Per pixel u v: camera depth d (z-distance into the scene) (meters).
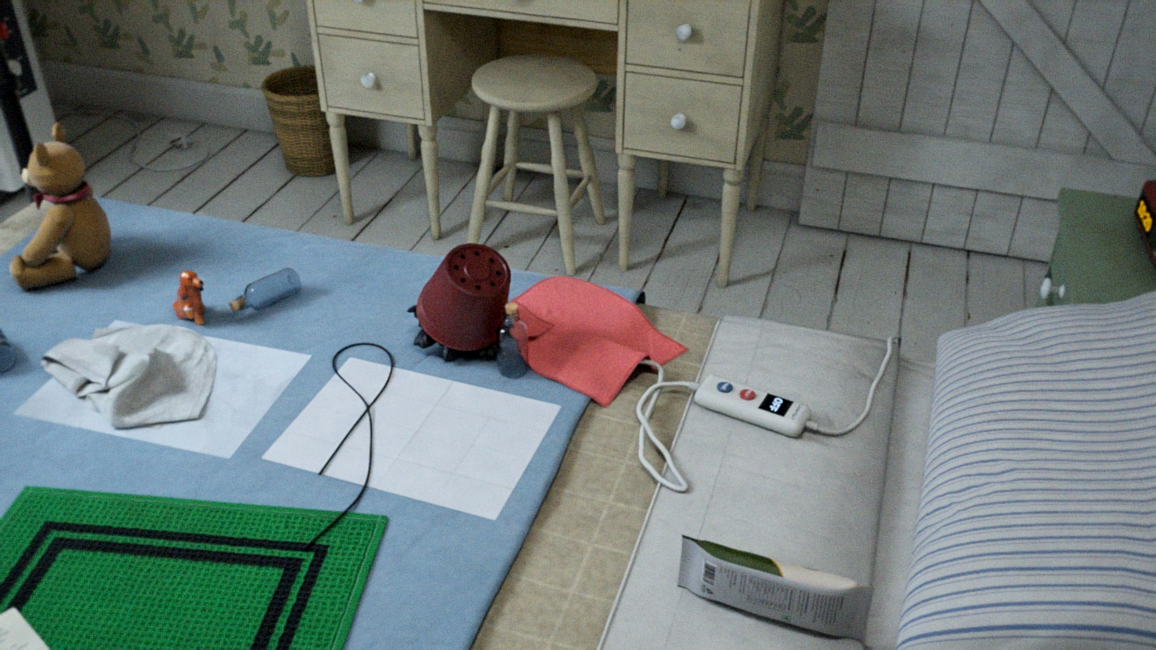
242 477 1.255
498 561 1.152
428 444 1.302
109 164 3.211
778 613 1.072
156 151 3.283
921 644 0.984
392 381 1.401
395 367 1.427
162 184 3.110
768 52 2.548
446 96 2.708
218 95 3.380
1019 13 2.454
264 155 3.268
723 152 2.464
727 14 2.287
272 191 3.079
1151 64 2.445
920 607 1.004
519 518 1.203
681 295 2.657
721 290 2.676
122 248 1.667
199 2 3.231
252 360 1.437
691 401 1.379
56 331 1.489
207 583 1.122
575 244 2.852
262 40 3.239
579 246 2.843
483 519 1.202
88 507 1.210
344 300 1.554
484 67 2.654
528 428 1.327
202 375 1.408
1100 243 1.593
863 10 2.568
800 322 2.566
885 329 2.545
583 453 1.307
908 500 1.255
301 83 3.175
